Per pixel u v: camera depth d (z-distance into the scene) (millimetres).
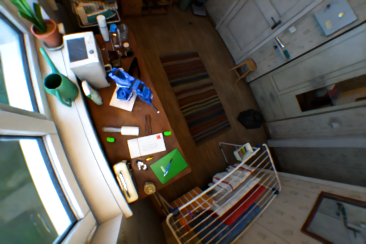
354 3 851
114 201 525
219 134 1965
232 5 1915
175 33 2089
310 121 1586
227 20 2150
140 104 821
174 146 843
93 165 528
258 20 1704
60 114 517
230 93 2219
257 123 1915
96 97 627
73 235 302
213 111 2013
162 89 1804
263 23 1663
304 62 1431
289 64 1600
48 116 468
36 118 367
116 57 711
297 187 1014
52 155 398
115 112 757
